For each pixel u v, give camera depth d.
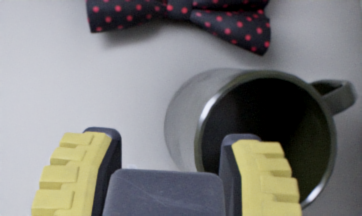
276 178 0.188
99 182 0.192
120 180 0.123
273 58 0.408
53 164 0.202
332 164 0.329
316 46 0.409
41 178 0.190
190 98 0.355
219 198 0.119
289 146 0.386
